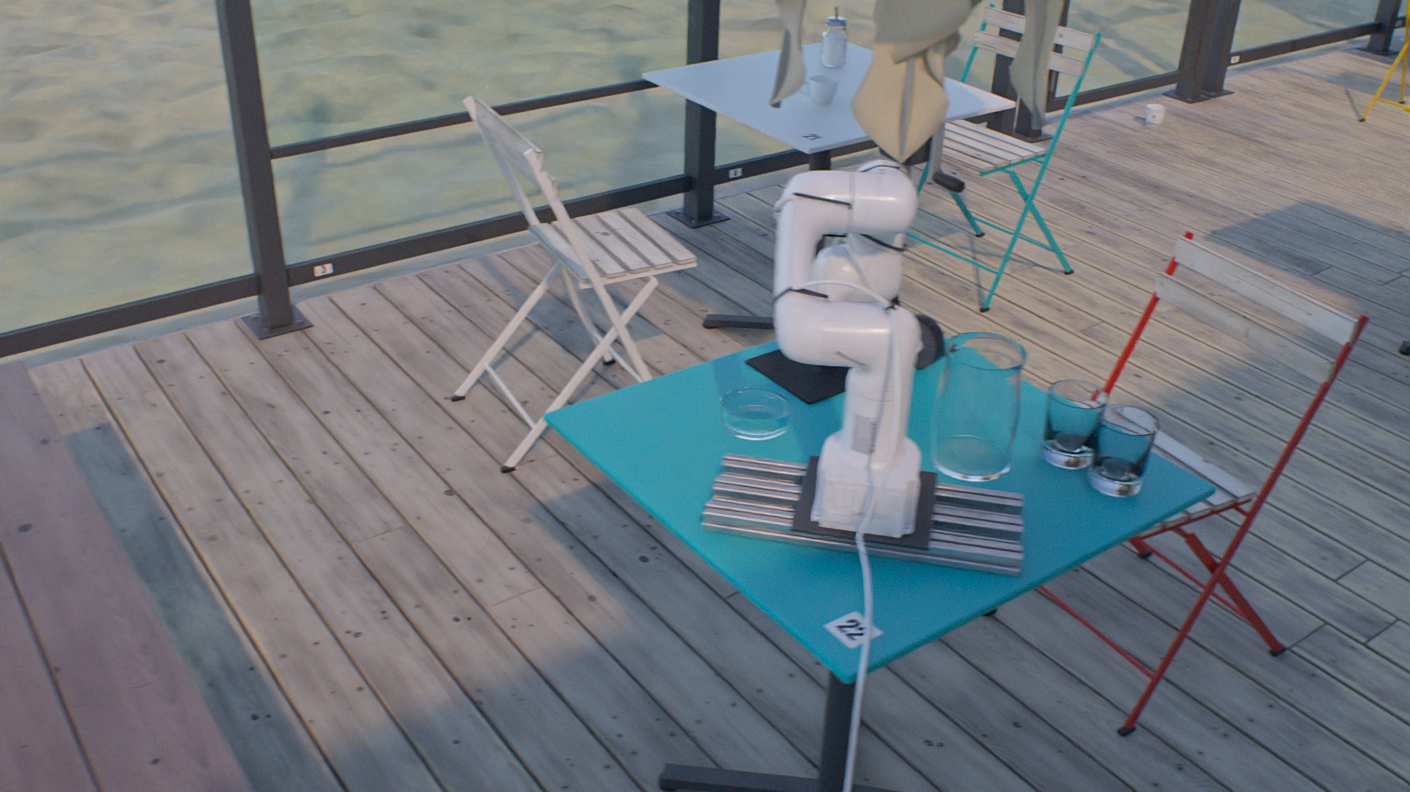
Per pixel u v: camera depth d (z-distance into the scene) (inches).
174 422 131.43
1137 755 95.51
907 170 107.47
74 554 83.80
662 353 146.92
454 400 136.32
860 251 71.58
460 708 97.94
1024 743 96.34
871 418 65.04
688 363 145.09
